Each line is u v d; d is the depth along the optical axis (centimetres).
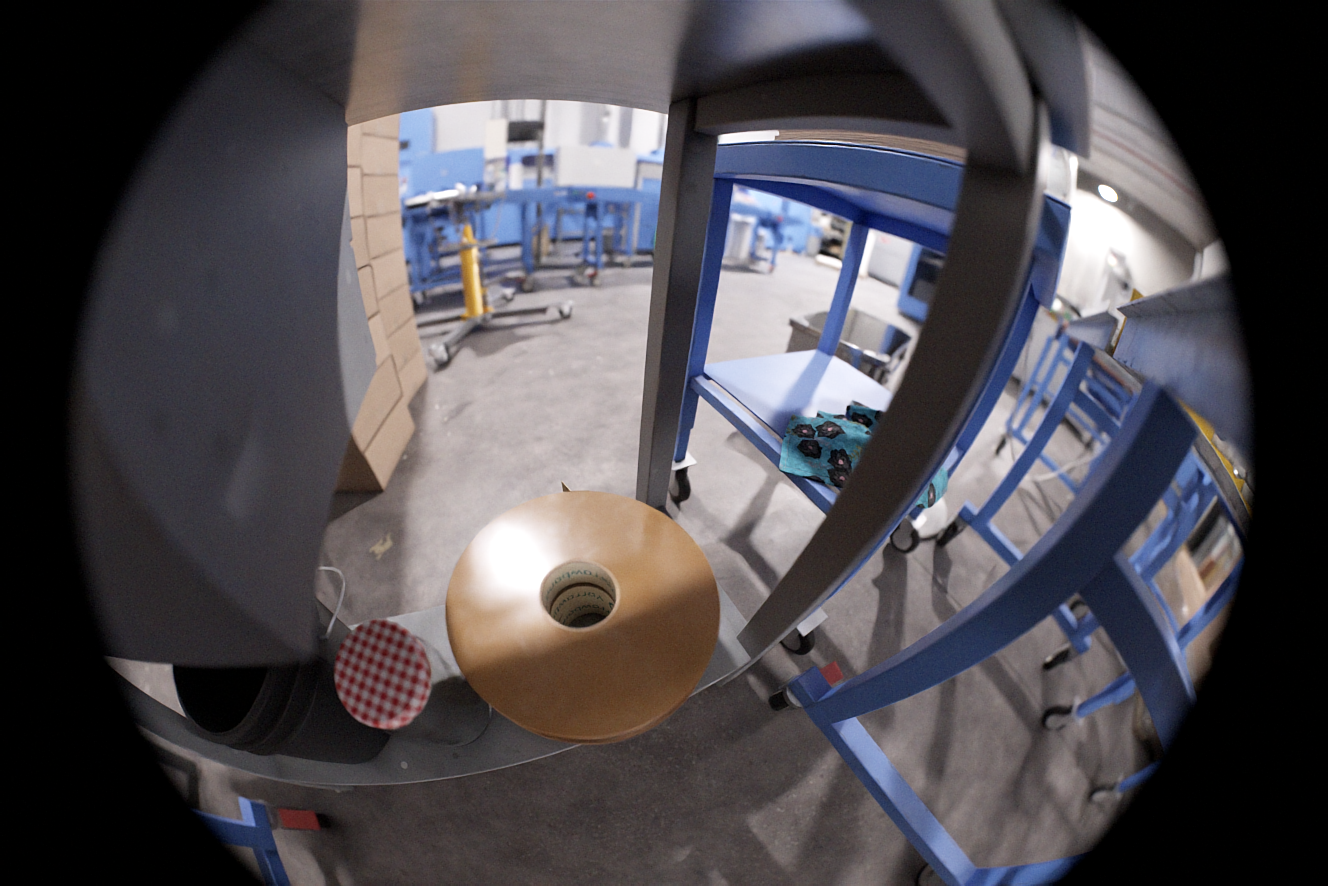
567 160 288.4
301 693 12.4
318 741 12.2
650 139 614.2
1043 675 38.7
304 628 8.0
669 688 25.1
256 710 6.8
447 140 422.3
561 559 34.8
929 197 18.1
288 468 10.5
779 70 13.9
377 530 69.1
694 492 93.6
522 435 105.8
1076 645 30.9
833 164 24.7
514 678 23.9
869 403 68.4
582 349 159.9
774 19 7.7
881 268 693.3
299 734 9.9
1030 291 36.7
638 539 38.0
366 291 66.1
